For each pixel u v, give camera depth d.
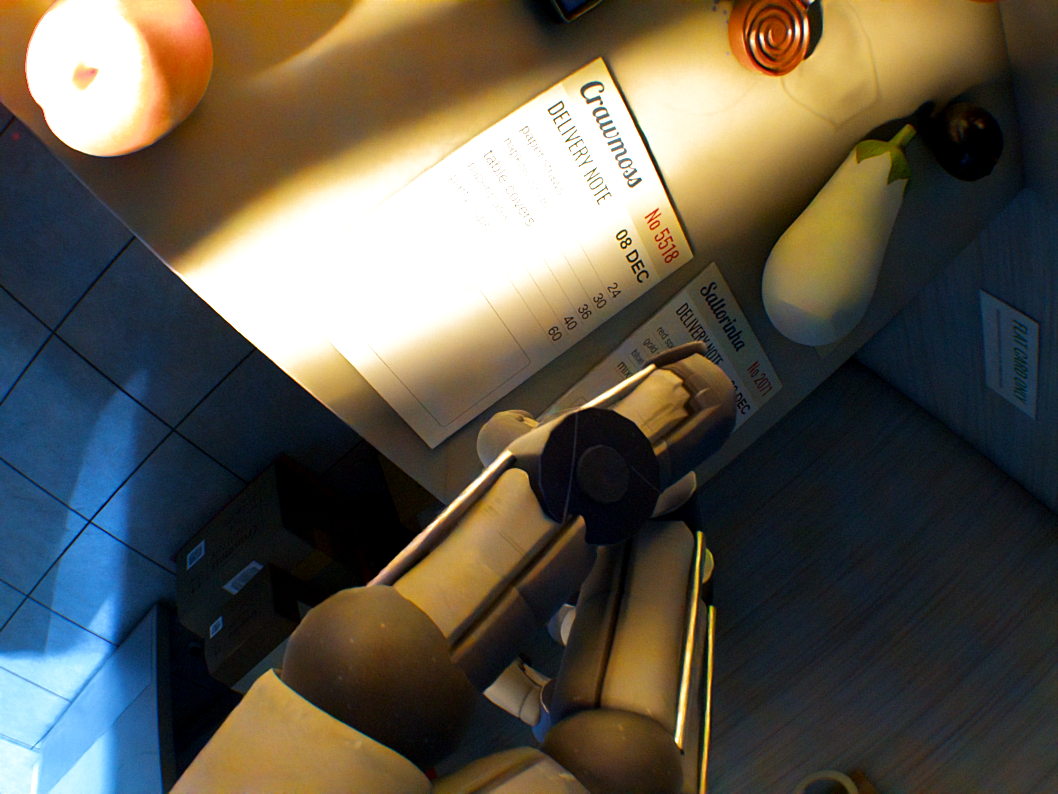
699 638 0.108
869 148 0.406
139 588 1.439
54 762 1.420
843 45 0.387
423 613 0.070
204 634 1.302
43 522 1.245
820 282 0.397
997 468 1.016
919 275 0.538
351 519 1.559
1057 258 0.583
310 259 0.336
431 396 0.409
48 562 1.297
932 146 0.450
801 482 1.227
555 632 0.148
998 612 0.884
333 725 0.059
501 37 0.313
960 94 0.447
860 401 1.254
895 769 0.838
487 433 0.135
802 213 0.429
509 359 0.417
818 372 0.547
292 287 0.339
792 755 0.941
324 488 1.498
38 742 1.557
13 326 1.024
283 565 1.289
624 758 0.066
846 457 1.203
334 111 0.303
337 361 0.376
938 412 1.119
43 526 1.250
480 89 0.325
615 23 0.330
